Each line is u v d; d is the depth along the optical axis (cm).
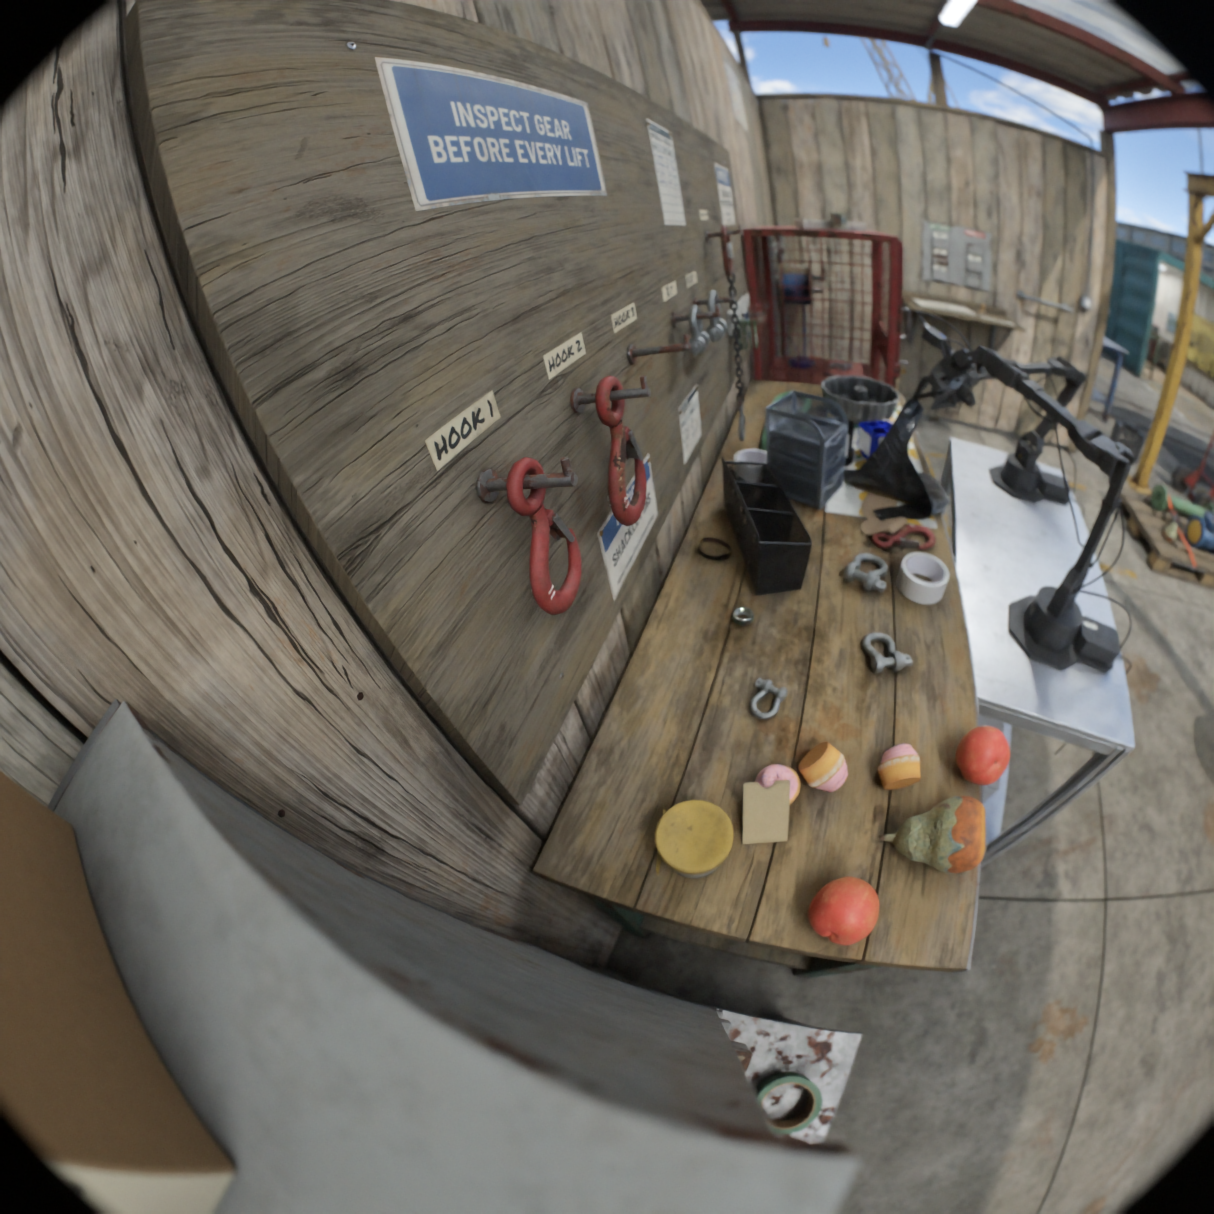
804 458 96.4
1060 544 91.9
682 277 75.8
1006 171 142.9
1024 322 214.7
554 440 46.7
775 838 55.5
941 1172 41.2
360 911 14.9
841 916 40.7
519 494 35.2
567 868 58.2
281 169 13.9
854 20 107.4
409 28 14.0
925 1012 82.7
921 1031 78.9
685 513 110.0
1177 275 291.7
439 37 16.4
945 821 43.6
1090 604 76.7
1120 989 54.8
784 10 115.0
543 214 36.0
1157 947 55.5
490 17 21.1
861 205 215.8
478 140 25.3
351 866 32.3
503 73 23.7
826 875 50.7
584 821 62.8
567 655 57.0
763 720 68.9
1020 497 107.2
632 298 57.7
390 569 30.2
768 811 55.6
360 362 24.1
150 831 9.3
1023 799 117.3
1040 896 92.4
